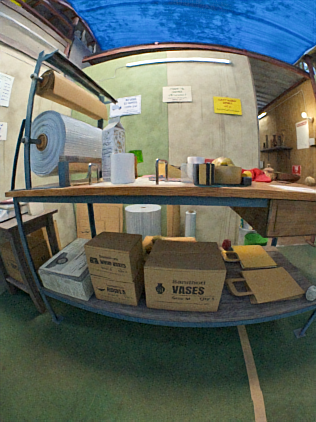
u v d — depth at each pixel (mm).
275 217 385
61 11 900
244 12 683
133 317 570
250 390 310
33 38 663
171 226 1553
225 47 1235
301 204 362
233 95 1341
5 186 902
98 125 1062
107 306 600
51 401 217
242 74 1252
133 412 272
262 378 349
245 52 1181
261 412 178
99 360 519
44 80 448
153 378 451
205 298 555
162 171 788
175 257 621
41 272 623
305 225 372
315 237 1472
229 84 1315
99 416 224
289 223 381
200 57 1275
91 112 862
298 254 1352
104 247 573
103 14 995
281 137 2238
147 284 579
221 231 1691
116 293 614
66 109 1521
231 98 1347
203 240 1743
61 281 610
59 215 1629
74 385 346
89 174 481
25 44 624
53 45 965
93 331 697
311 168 1549
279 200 373
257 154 1450
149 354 587
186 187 393
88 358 517
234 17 816
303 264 1157
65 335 623
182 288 559
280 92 1901
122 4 833
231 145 1477
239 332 665
